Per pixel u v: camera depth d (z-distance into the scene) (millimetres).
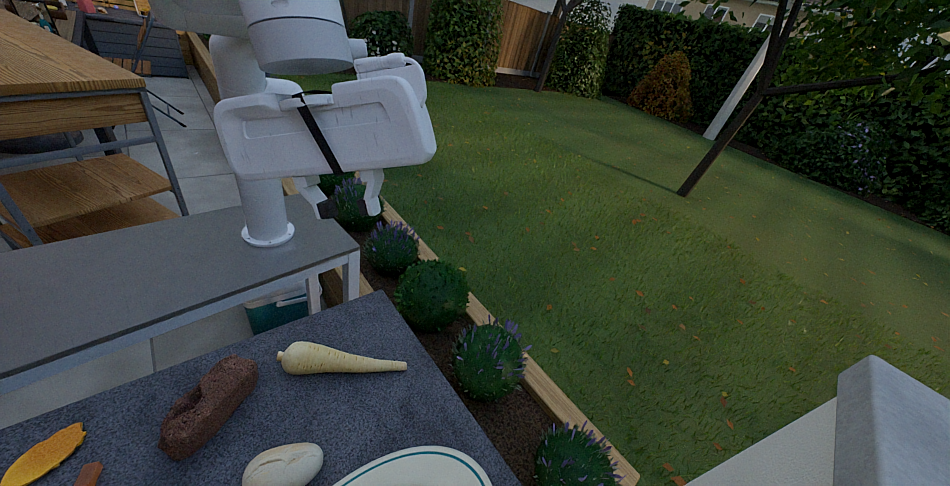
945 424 217
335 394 601
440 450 547
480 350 1107
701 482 380
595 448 990
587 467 931
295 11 240
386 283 1566
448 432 596
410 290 1286
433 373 681
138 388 535
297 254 873
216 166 2585
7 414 1130
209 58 3410
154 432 495
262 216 827
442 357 1321
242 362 551
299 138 289
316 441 536
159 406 523
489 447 592
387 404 609
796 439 287
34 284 643
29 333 573
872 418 210
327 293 1727
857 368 263
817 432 270
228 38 587
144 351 1393
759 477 291
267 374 600
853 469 192
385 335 725
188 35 3897
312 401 582
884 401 220
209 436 500
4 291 619
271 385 587
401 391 635
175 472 466
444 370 1277
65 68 1198
